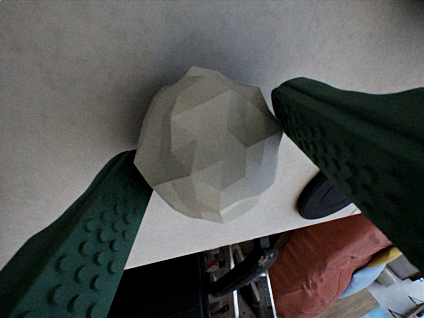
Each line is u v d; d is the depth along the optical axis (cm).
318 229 132.9
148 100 7.2
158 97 5.4
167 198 5.8
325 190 16.1
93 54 5.8
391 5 8.1
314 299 168.9
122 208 5.0
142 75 6.6
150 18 5.7
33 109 6.2
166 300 40.4
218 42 6.8
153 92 7.1
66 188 8.5
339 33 8.1
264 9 6.6
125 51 6.0
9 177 7.3
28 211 8.6
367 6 7.8
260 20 6.8
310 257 142.3
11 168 7.1
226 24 6.5
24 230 9.2
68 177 8.2
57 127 6.8
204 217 6.2
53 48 5.4
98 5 5.2
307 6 7.0
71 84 6.1
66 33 5.3
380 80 10.9
